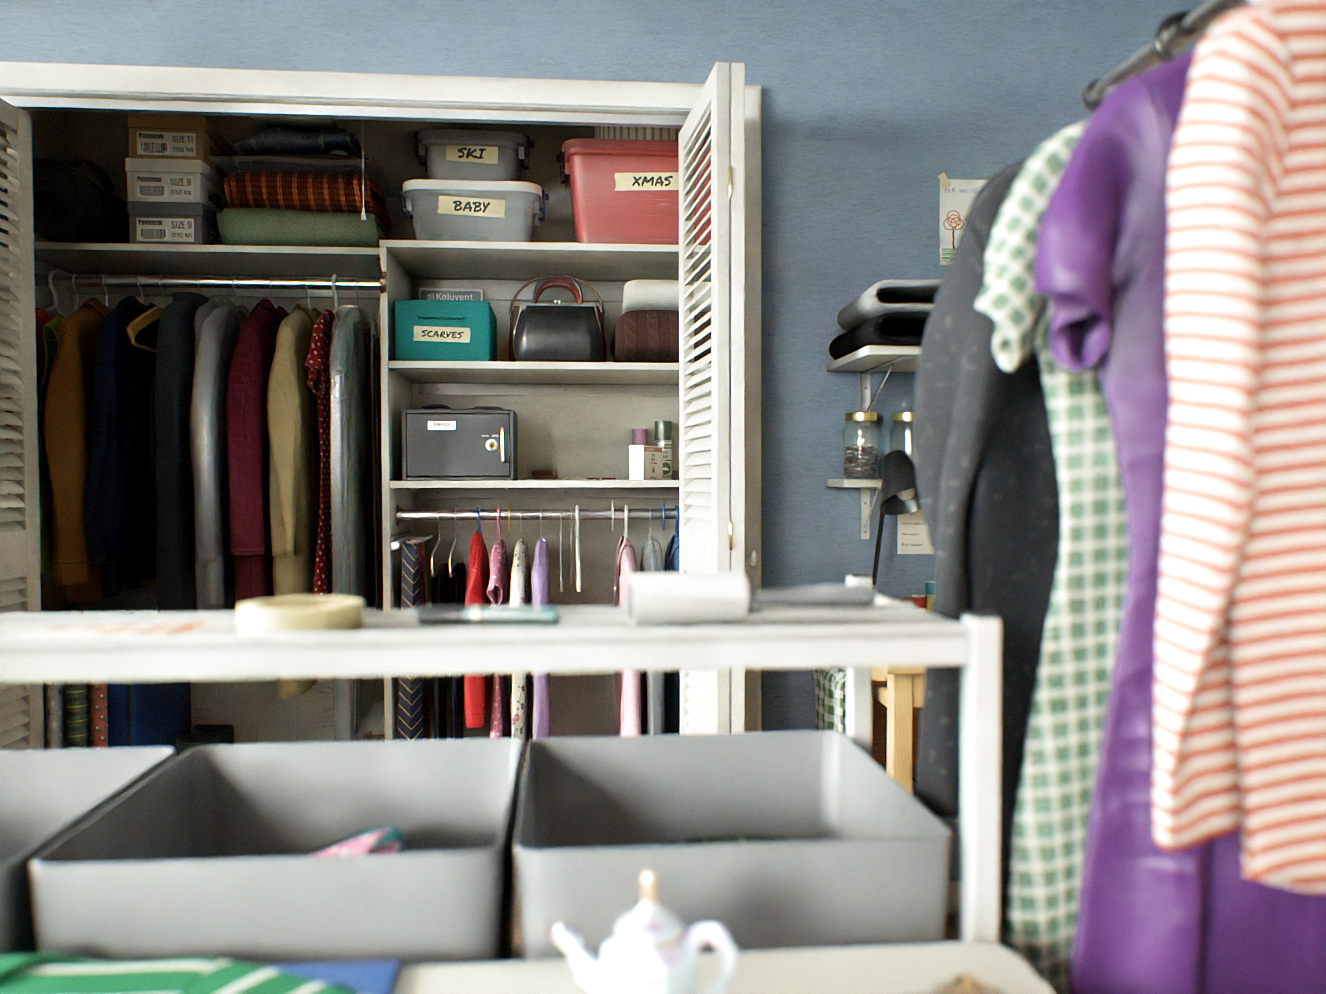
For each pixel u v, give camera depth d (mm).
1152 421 812
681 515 2600
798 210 2568
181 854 1137
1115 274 823
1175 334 679
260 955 845
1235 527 642
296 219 2890
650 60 2525
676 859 866
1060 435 934
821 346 2583
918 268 2600
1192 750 694
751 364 2554
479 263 3033
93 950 833
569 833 1230
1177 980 814
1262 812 687
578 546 2956
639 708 2773
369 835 1014
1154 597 818
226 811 1201
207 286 2890
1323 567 692
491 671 843
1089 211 787
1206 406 645
